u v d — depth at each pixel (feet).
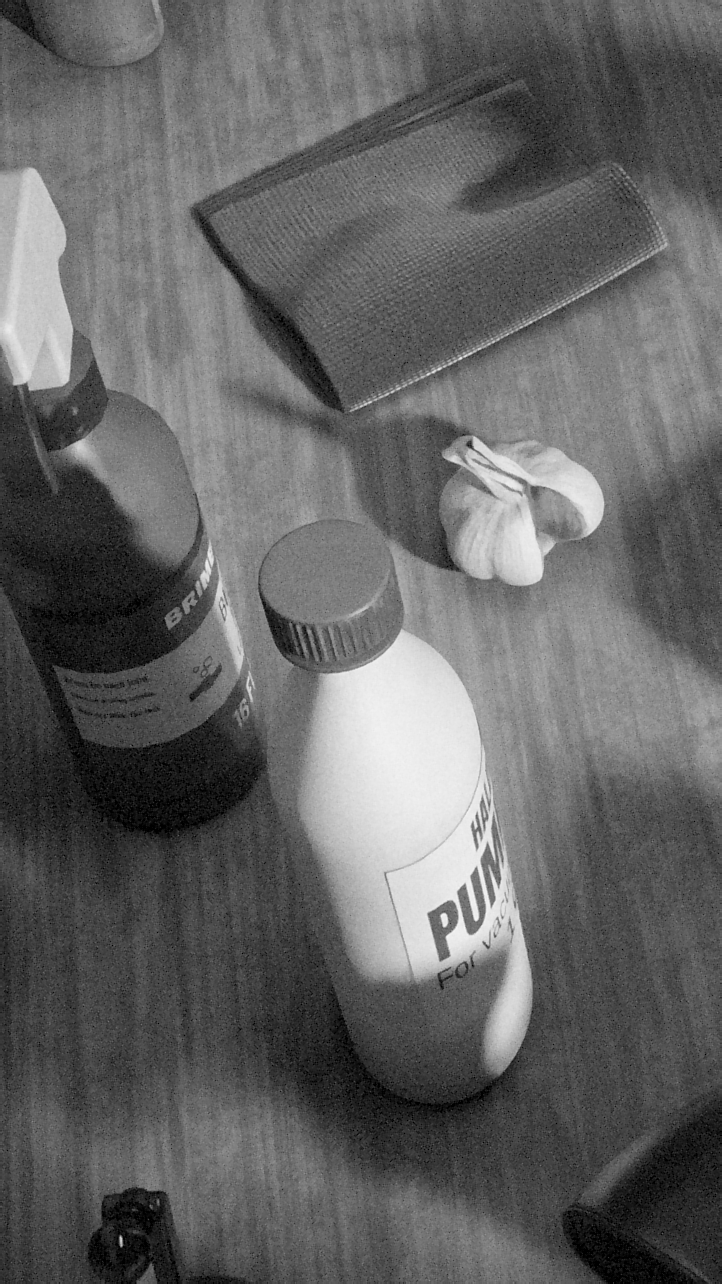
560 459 3.112
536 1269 2.608
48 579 2.680
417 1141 2.718
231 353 3.491
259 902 2.936
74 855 3.018
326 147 3.701
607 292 3.447
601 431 3.295
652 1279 2.134
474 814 2.448
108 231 3.684
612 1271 2.142
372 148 3.668
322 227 3.568
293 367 3.455
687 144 3.600
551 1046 2.761
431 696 2.391
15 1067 2.853
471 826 2.448
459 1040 2.640
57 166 3.791
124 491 2.644
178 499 2.697
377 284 3.403
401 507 3.270
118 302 3.589
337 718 2.337
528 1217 2.644
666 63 3.713
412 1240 2.649
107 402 2.635
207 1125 2.770
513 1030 2.715
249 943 2.904
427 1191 2.680
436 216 3.478
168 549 2.707
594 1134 2.690
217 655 2.863
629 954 2.816
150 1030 2.855
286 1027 2.829
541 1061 2.752
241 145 3.753
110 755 2.909
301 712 2.367
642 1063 2.731
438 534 3.232
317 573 2.274
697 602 3.100
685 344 3.365
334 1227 2.672
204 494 3.339
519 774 2.987
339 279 3.431
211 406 3.435
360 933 2.489
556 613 3.124
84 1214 2.728
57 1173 2.764
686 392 3.312
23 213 2.463
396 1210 2.673
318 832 2.390
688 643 3.064
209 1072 2.810
